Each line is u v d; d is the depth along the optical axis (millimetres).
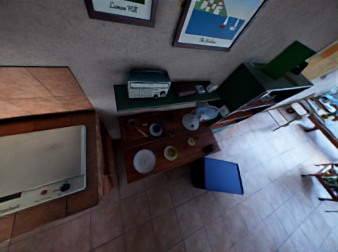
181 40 542
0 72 438
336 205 2062
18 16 331
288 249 1512
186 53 630
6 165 533
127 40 478
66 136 655
